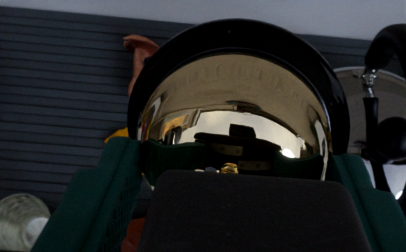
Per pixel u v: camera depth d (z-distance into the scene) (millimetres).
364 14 576
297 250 71
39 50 536
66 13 549
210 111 167
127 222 162
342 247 72
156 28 551
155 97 186
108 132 515
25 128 511
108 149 170
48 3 554
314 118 180
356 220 79
